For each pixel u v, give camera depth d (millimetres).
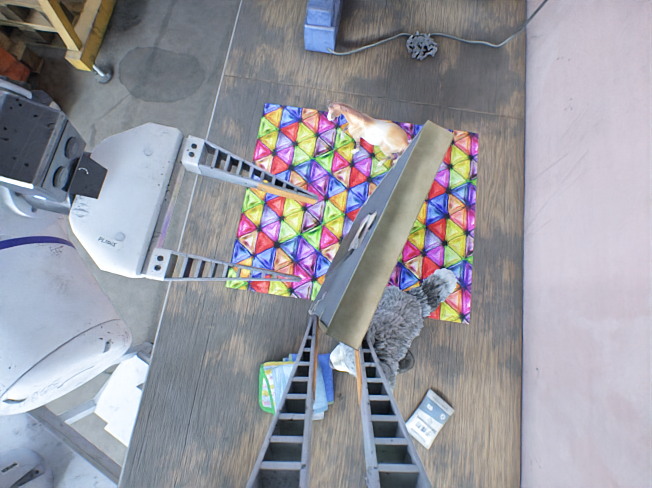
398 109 729
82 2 1611
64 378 238
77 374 251
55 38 1709
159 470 562
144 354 1270
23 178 134
